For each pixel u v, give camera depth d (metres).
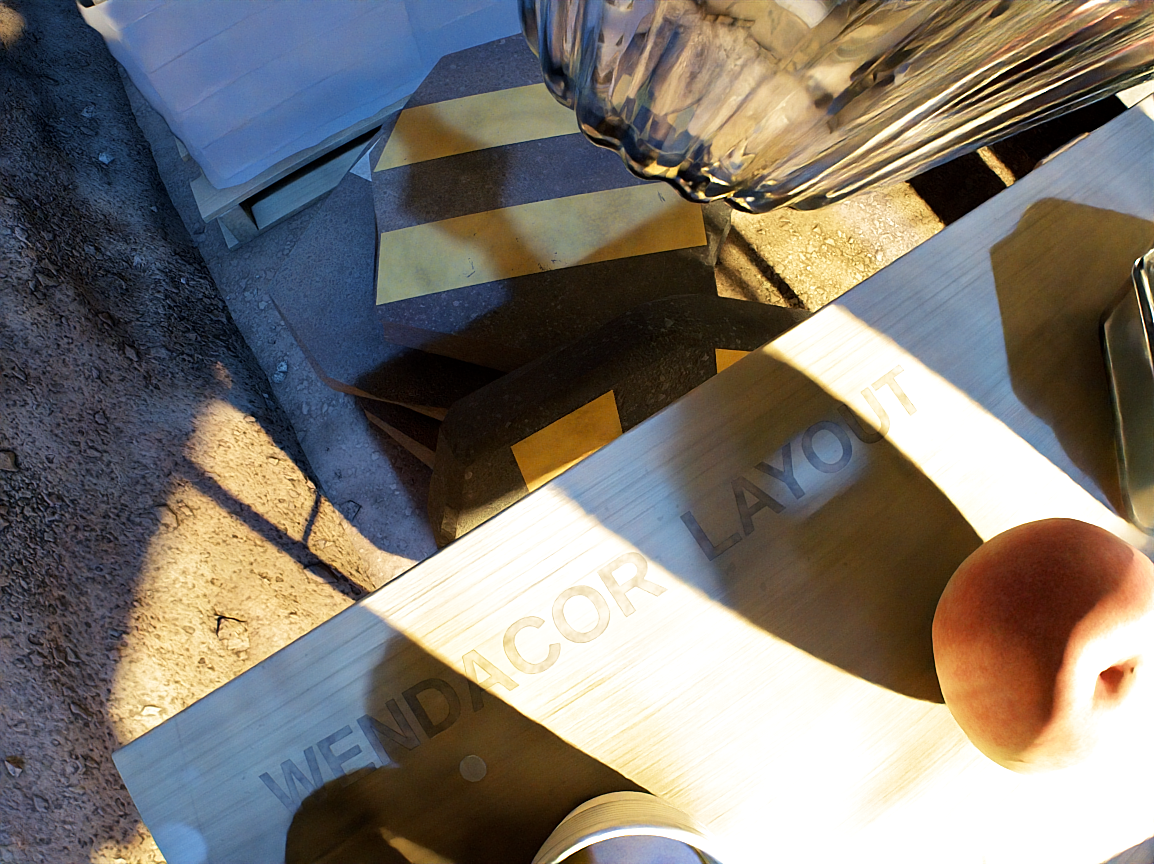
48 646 0.606
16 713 0.533
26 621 0.600
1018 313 0.254
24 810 0.481
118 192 1.115
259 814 0.214
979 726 0.174
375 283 0.816
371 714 0.223
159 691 0.685
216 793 0.216
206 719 0.223
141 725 0.648
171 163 1.245
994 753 0.173
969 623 0.179
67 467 0.751
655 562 0.234
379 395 0.887
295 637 0.865
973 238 0.263
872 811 0.210
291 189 1.190
